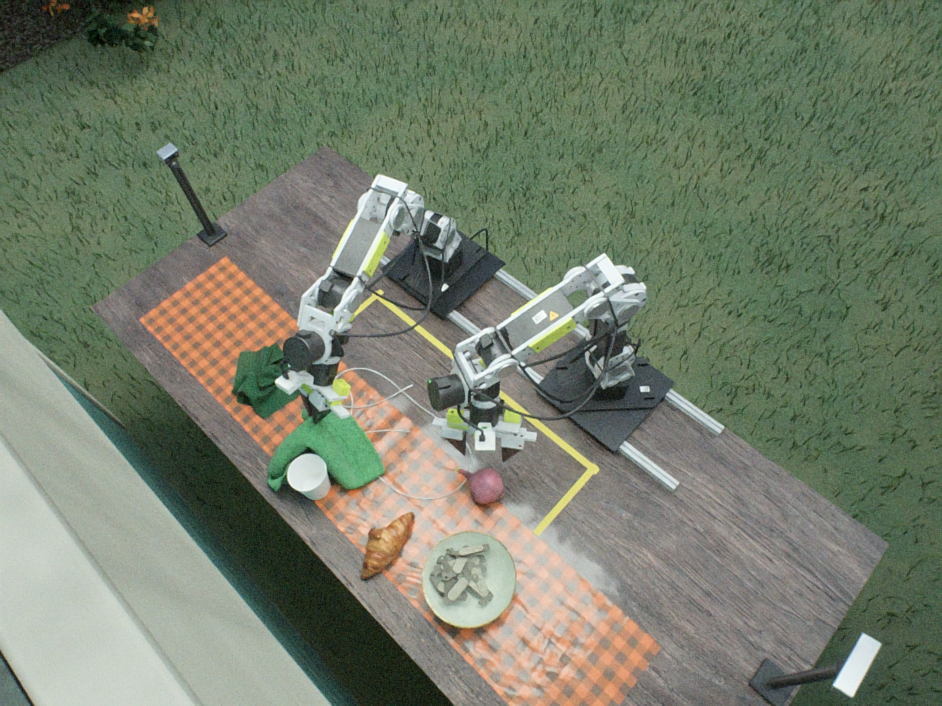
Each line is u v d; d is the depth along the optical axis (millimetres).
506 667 1209
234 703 99
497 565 1273
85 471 141
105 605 92
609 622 1241
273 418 1494
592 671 1198
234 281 1704
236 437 1475
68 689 87
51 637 90
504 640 1233
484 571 1263
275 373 1525
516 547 1320
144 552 128
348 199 1838
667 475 1364
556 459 1414
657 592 1266
